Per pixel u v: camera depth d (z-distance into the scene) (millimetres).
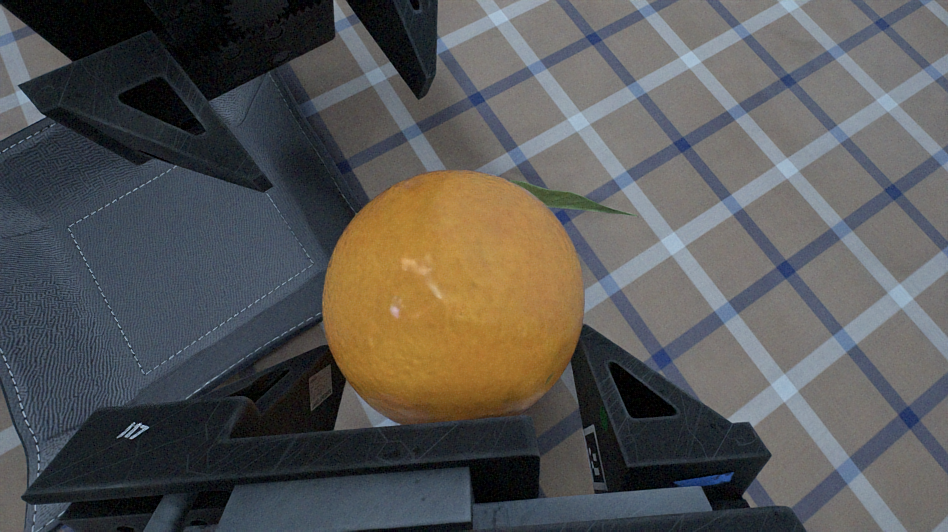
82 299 205
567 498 64
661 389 99
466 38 264
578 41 267
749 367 213
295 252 217
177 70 102
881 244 236
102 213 219
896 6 286
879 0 287
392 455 64
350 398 201
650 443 87
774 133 254
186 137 102
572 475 196
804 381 212
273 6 122
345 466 63
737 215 237
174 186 224
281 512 61
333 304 94
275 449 67
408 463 63
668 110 255
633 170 243
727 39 272
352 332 88
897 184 247
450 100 251
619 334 215
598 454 104
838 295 226
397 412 93
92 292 207
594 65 262
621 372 107
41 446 168
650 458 85
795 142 252
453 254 84
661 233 232
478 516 63
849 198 243
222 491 71
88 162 214
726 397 209
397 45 127
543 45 265
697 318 219
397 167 237
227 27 124
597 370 106
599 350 112
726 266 228
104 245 214
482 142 244
